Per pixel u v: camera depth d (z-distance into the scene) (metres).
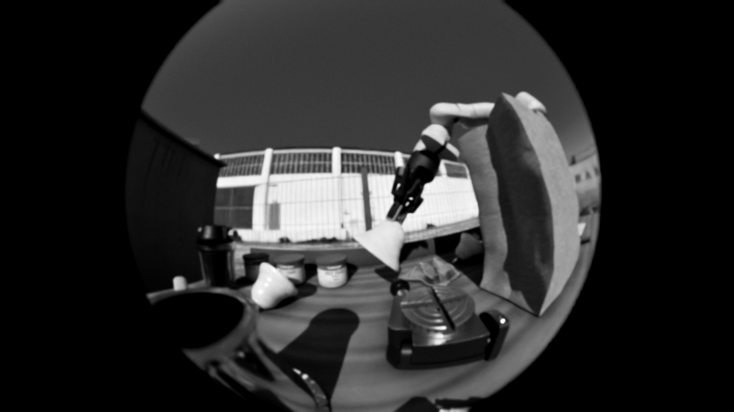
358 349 0.109
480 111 0.232
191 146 0.296
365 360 0.089
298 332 0.132
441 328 0.079
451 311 0.098
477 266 0.283
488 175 0.188
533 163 0.089
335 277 0.315
